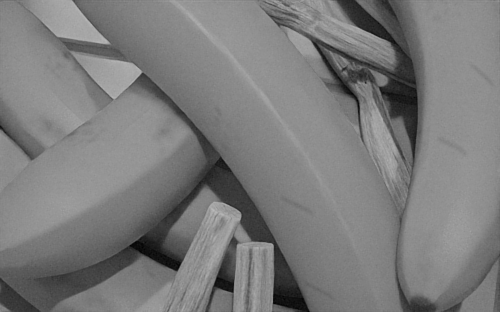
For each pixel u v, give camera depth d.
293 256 0.342
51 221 0.328
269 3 0.377
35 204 0.329
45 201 0.330
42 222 0.328
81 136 0.345
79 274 0.366
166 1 0.333
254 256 0.345
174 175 0.348
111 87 0.421
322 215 0.331
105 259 0.369
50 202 0.330
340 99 0.421
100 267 0.367
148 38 0.338
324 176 0.330
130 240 0.349
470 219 0.326
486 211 0.327
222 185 0.379
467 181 0.331
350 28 0.395
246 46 0.332
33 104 0.385
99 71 0.423
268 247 0.346
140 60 0.344
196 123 0.344
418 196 0.334
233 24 0.334
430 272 0.324
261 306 0.347
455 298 0.327
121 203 0.336
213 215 0.343
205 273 0.346
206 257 0.346
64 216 0.328
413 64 0.373
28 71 0.389
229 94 0.331
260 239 0.373
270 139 0.330
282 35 0.344
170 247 0.380
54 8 0.431
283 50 0.338
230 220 0.343
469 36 0.358
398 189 0.399
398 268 0.332
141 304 0.364
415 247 0.327
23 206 0.330
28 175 0.336
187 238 0.374
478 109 0.343
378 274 0.334
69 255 0.334
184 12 0.332
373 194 0.338
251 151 0.334
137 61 0.346
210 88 0.333
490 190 0.330
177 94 0.342
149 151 0.343
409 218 0.332
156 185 0.343
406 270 0.327
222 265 0.377
